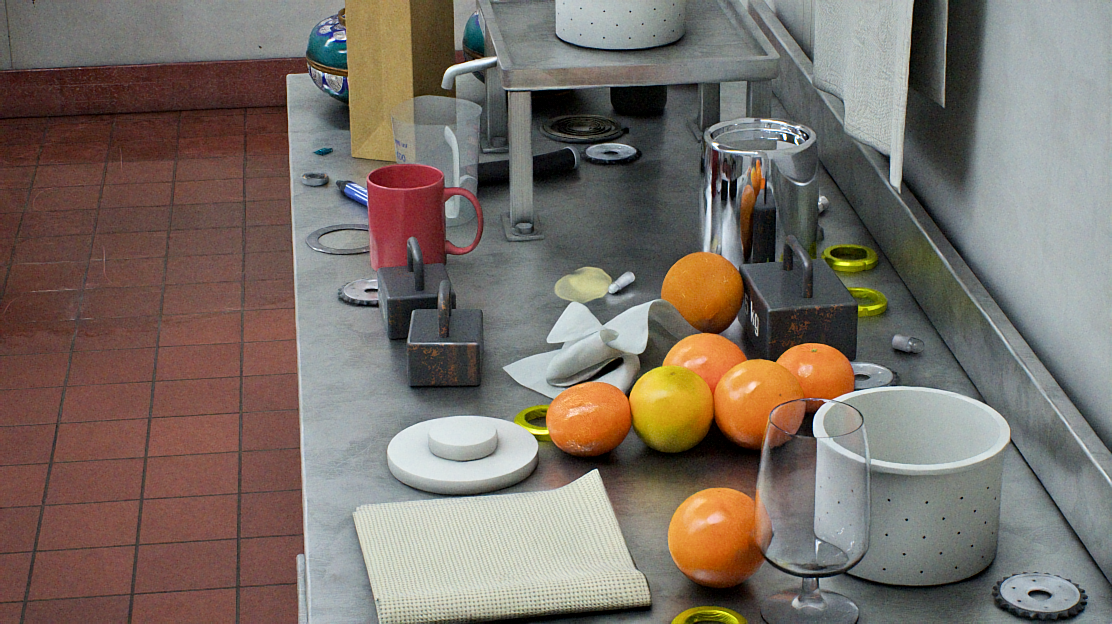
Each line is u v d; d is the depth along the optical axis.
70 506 3.772
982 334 2.142
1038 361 2.034
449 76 2.552
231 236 4.901
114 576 3.557
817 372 2.088
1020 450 2.045
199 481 3.850
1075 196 1.980
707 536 1.792
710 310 2.251
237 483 3.842
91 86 5.651
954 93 2.328
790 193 2.378
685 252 2.506
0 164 5.345
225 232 4.923
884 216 2.481
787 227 2.390
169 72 5.661
